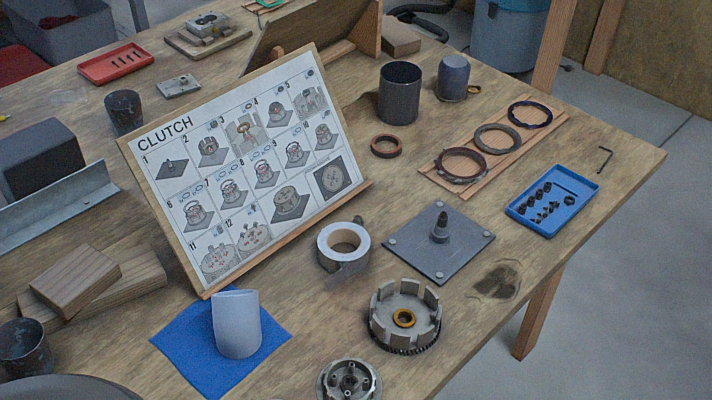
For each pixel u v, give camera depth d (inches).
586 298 91.21
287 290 48.54
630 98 125.42
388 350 44.92
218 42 71.42
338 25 68.25
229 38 72.06
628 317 89.11
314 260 50.66
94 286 45.13
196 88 66.09
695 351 85.57
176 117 45.76
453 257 50.80
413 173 58.09
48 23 117.61
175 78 66.93
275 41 59.88
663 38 119.24
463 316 47.26
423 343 44.58
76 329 45.74
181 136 46.02
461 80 63.98
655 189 107.40
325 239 50.06
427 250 51.25
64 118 62.45
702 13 112.52
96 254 46.69
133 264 48.04
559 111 64.21
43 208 52.54
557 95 125.62
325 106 53.54
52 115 62.72
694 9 113.10
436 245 51.57
